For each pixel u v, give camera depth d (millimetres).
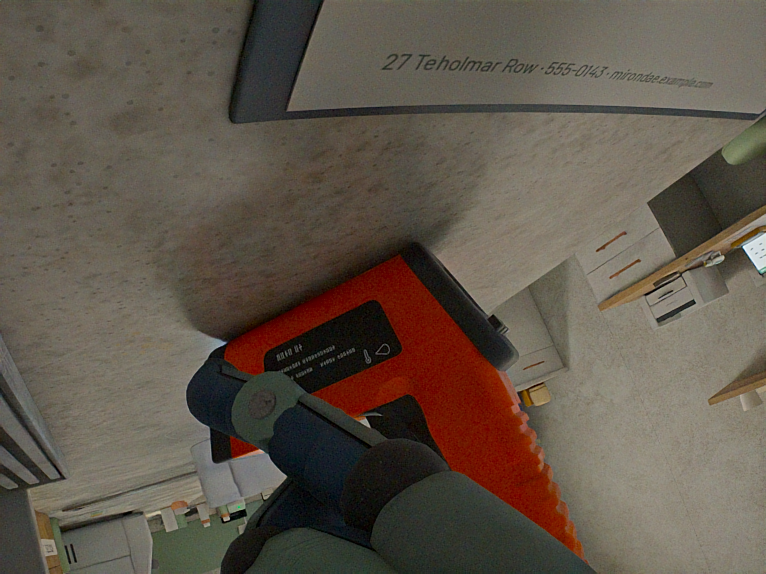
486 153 157
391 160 142
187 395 107
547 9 98
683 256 1907
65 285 137
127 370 222
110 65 79
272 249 166
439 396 180
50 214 107
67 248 122
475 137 146
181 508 1399
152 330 191
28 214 104
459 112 125
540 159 174
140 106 90
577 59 118
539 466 172
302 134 117
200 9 76
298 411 92
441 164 154
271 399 95
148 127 96
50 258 122
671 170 236
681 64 135
